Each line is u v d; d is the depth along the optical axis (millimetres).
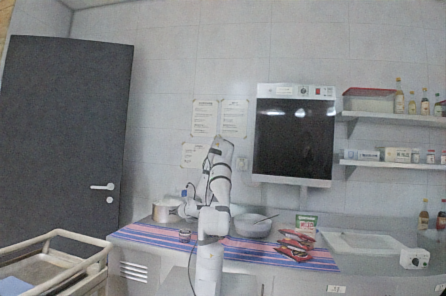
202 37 1916
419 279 864
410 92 1409
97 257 971
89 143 1680
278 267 1001
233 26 1866
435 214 1465
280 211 1680
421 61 1549
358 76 1644
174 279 884
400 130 1560
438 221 1384
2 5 1625
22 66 1577
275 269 1002
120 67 1747
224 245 1209
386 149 1379
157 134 1944
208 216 753
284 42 1773
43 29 1926
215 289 731
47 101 1617
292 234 1083
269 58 1789
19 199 1546
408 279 876
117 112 1733
